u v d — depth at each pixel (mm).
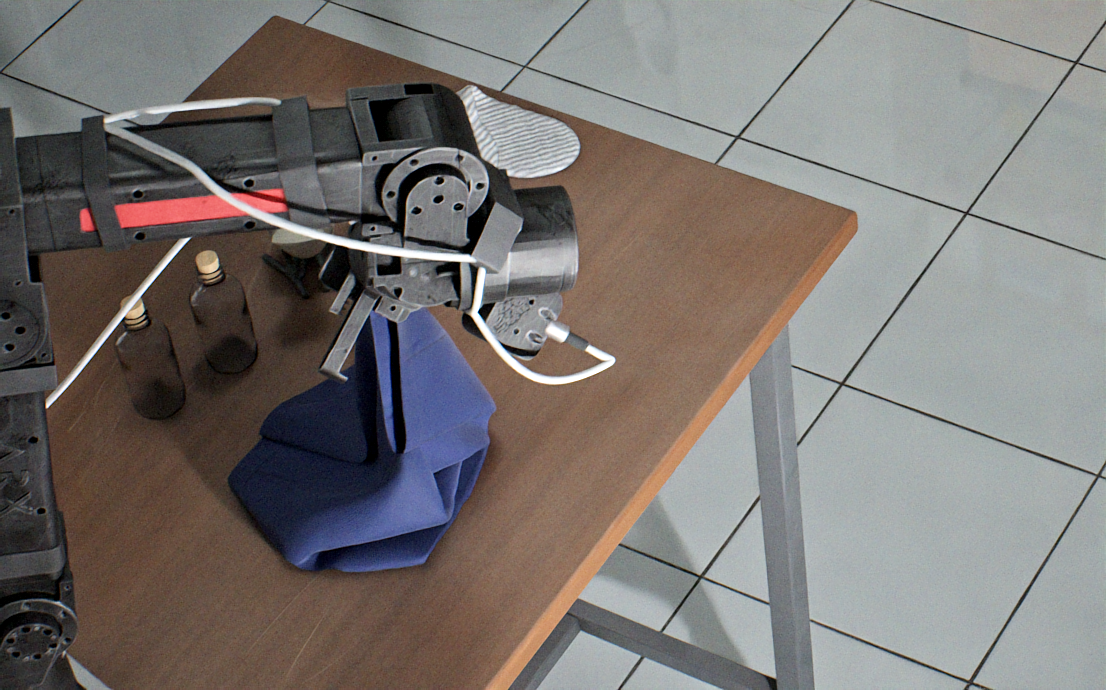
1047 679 2626
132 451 1865
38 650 1604
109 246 1438
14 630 1586
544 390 1910
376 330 1730
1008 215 3116
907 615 2685
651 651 2434
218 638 1743
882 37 3355
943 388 2915
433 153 1471
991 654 2649
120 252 2015
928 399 2903
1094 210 3122
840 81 3293
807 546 2752
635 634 2440
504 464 1858
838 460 2839
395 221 1493
